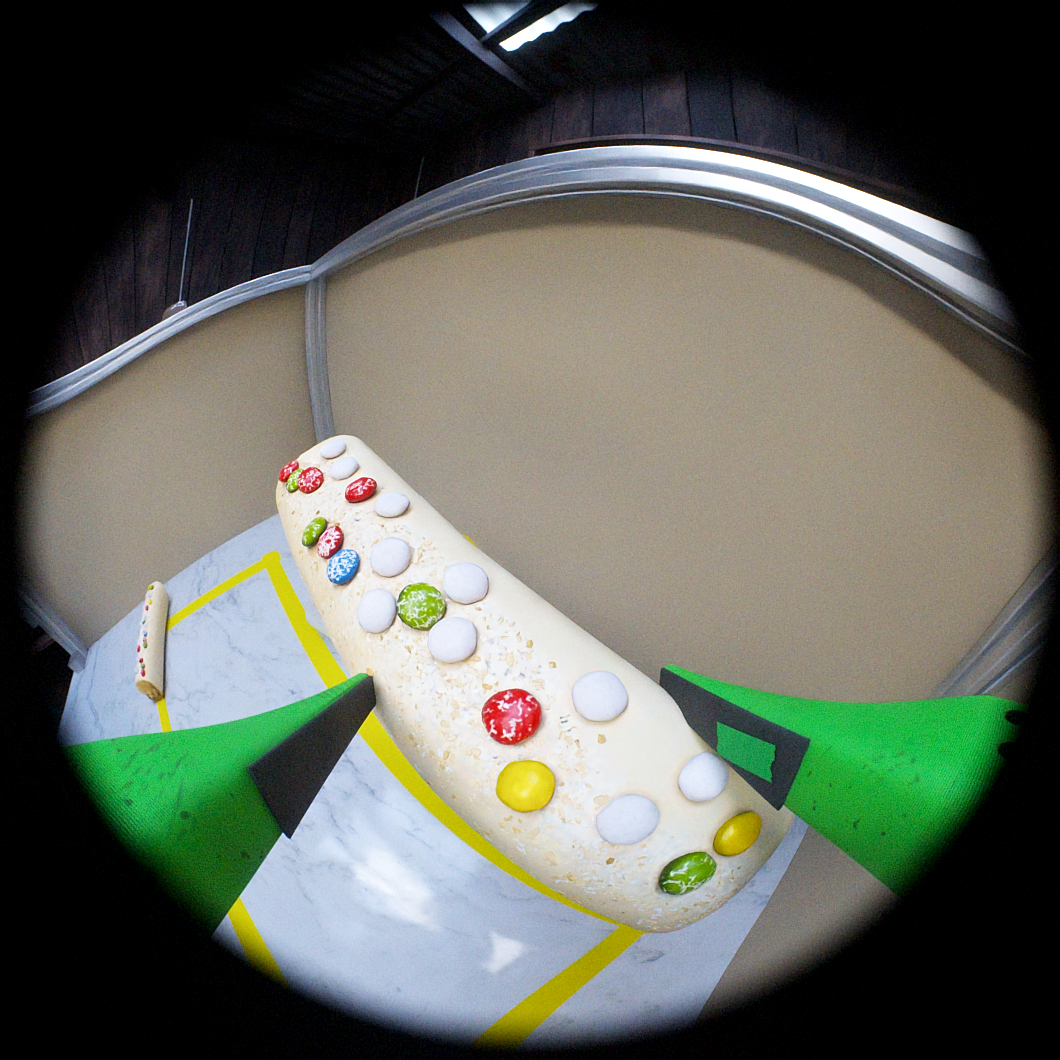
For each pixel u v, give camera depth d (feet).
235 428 1.705
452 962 0.275
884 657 0.529
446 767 0.239
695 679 0.259
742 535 0.782
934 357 0.212
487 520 1.449
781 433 0.620
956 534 0.285
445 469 1.501
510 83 0.960
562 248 0.734
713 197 0.389
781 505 0.682
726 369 0.645
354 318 1.545
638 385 0.807
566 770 0.220
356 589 0.350
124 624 0.895
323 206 2.799
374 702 0.281
